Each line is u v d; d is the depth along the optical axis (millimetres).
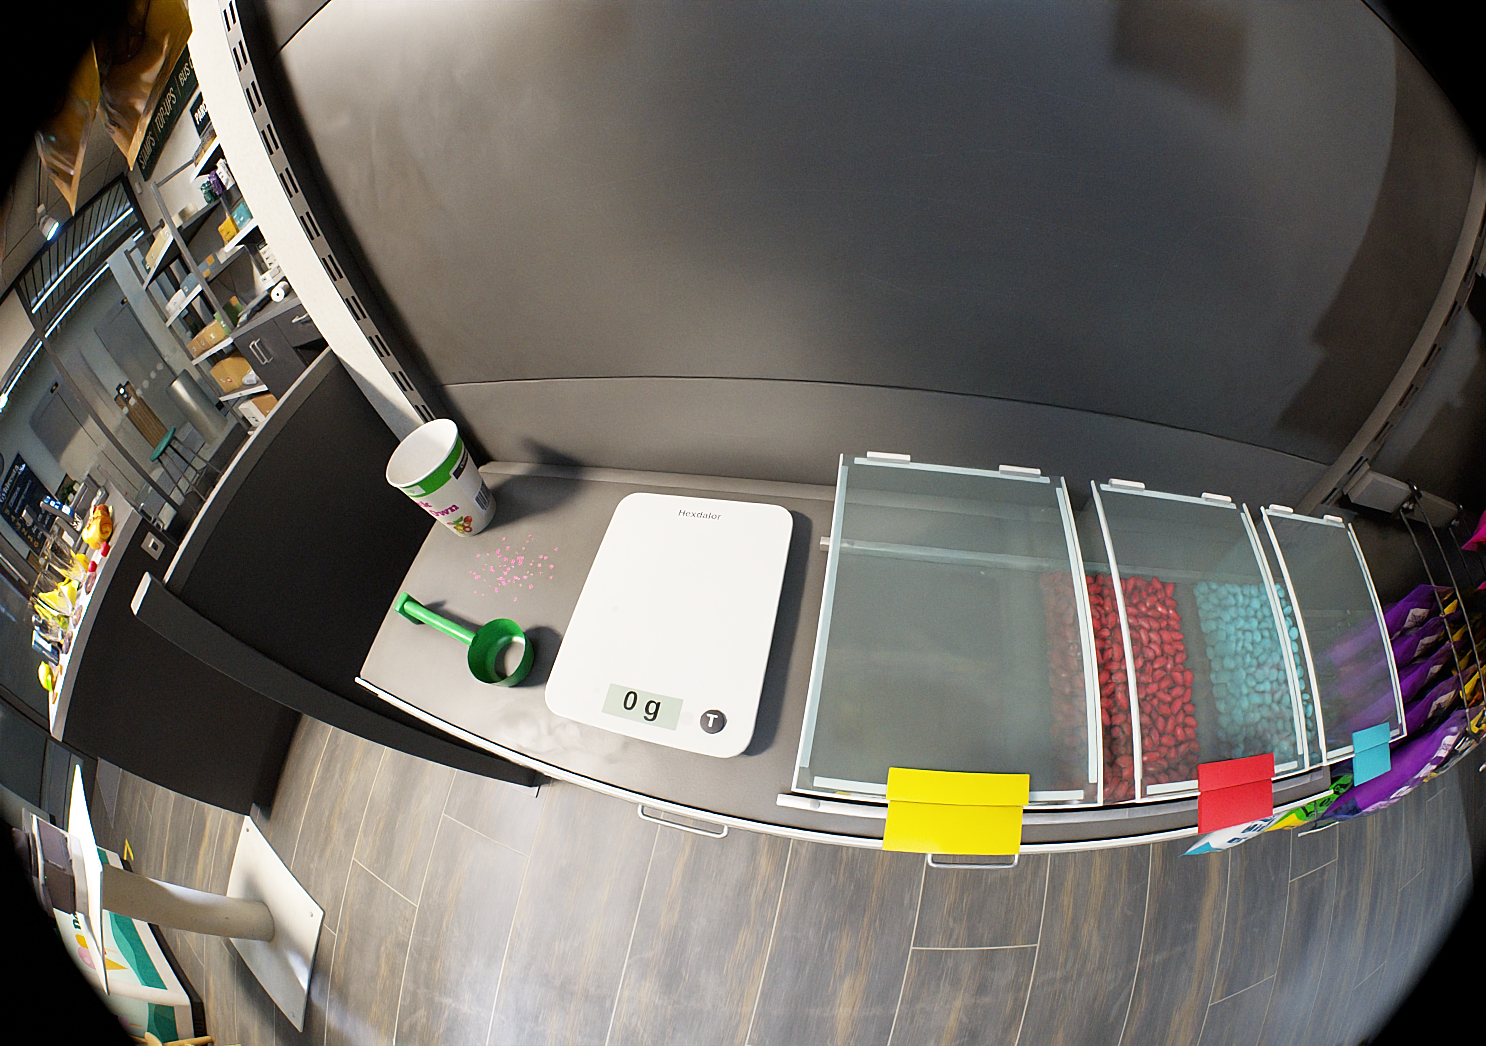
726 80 191
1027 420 340
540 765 317
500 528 471
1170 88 120
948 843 167
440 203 266
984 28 138
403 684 369
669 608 376
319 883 776
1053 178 193
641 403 415
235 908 522
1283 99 79
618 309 335
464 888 837
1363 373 167
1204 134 130
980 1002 599
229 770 768
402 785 1002
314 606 492
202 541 315
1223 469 309
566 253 299
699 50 177
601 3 153
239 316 1466
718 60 181
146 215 957
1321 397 208
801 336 328
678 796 304
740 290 306
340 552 539
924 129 194
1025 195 207
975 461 390
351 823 916
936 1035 567
